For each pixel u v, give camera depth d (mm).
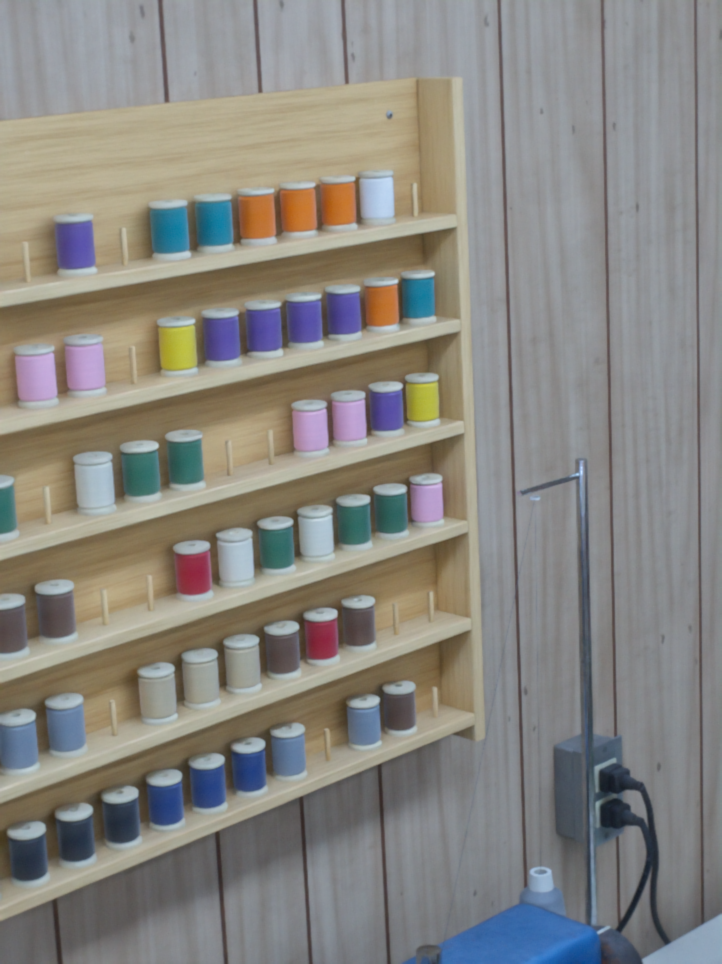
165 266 1648
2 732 1627
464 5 1925
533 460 2086
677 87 2163
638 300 2168
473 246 1980
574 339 2104
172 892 1826
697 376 2262
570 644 2170
